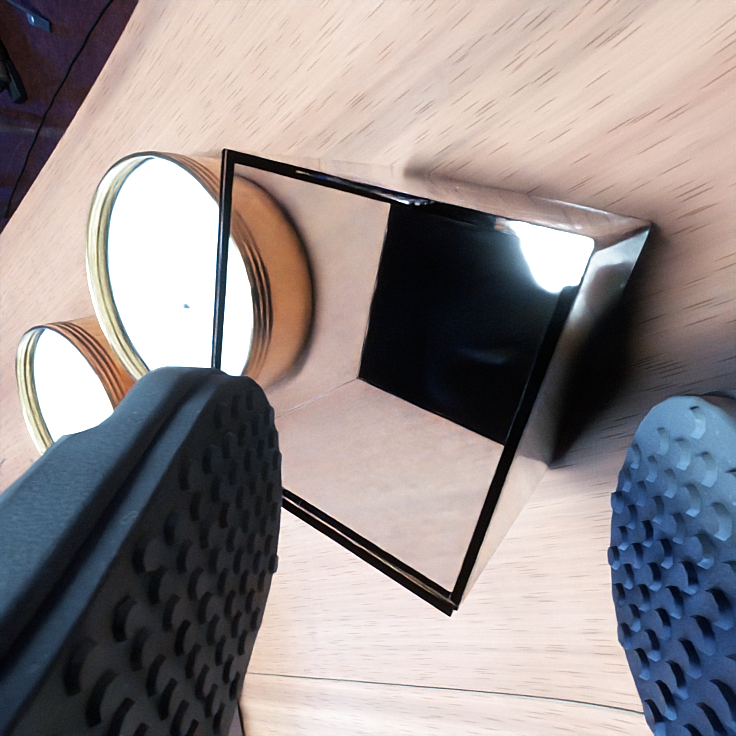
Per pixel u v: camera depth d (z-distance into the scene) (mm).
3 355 381
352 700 260
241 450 61
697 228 130
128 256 224
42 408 313
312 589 254
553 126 141
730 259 128
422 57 155
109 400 248
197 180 174
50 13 1863
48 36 1907
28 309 339
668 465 56
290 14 176
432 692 227
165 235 206
